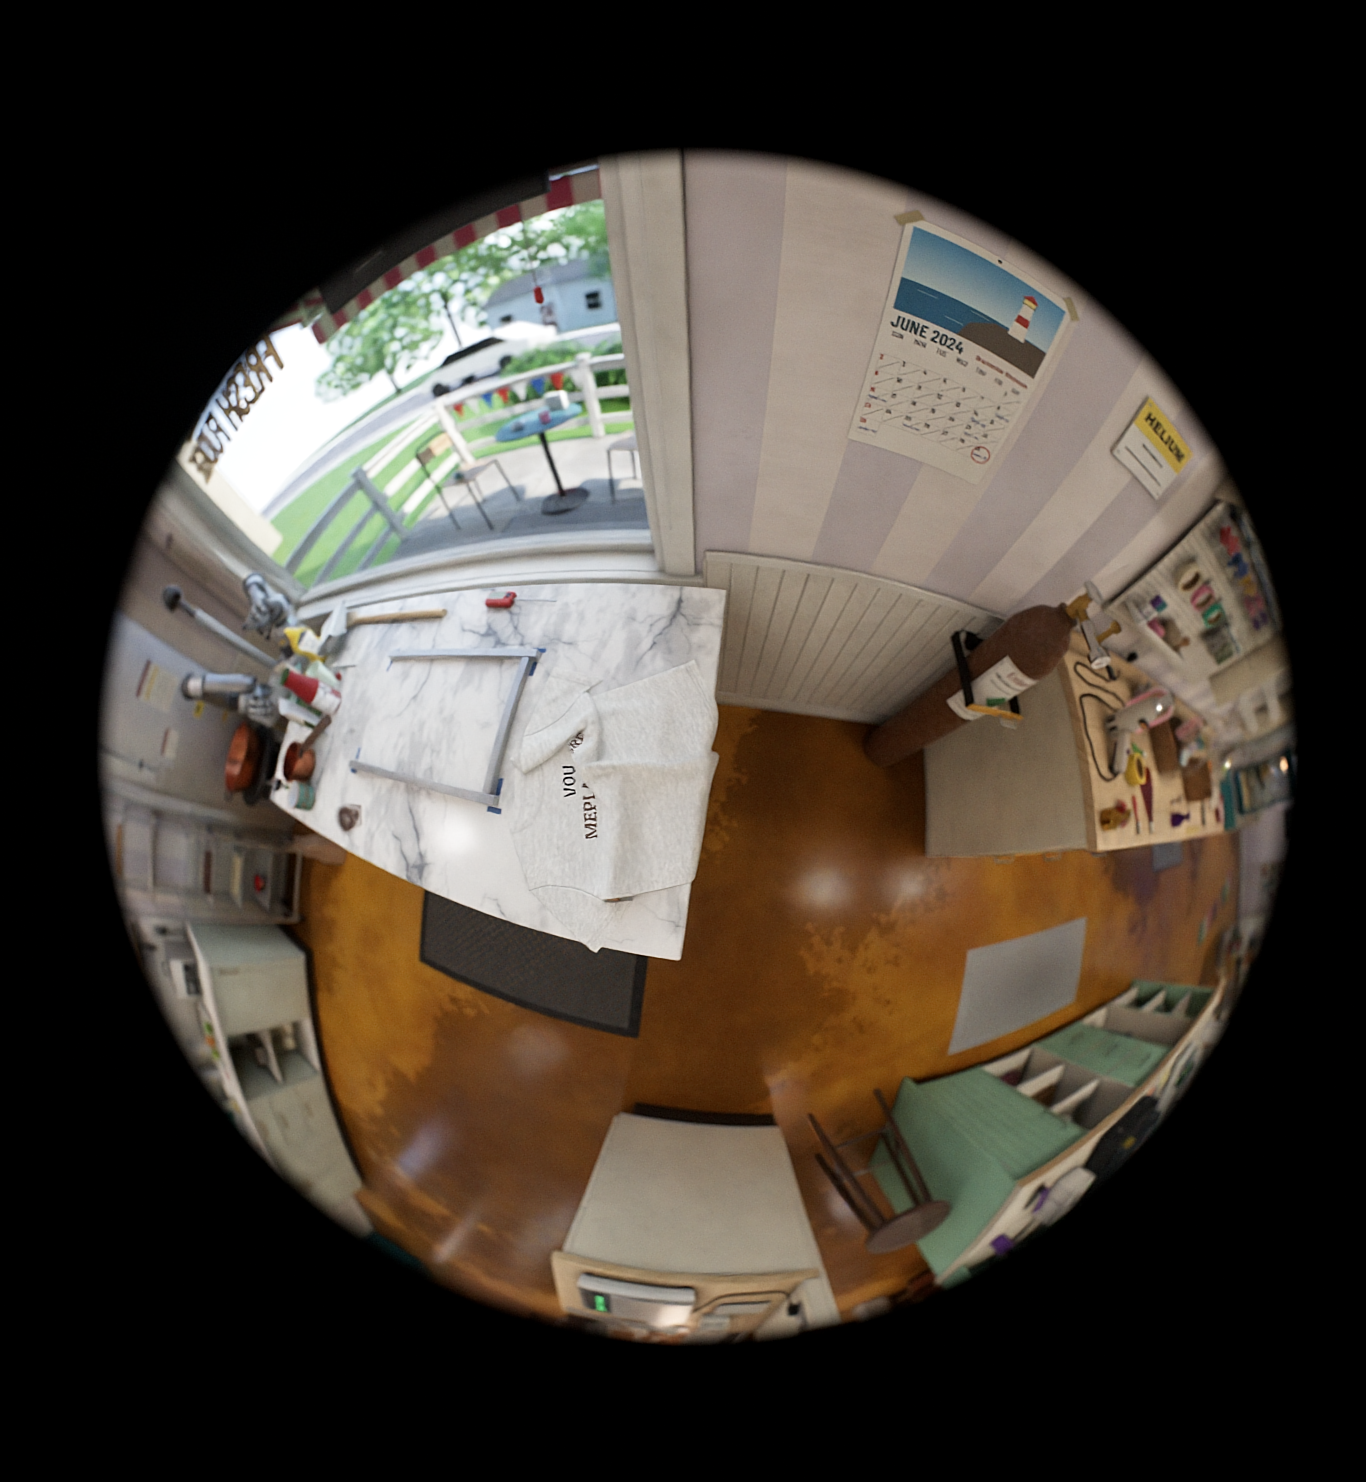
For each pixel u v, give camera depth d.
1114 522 0.266
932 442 0.350
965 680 0.751
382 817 0.571
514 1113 0.924
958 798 1.145
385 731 0.635
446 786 0.573
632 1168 0.587
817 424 0.390
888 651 0.966
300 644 0.611
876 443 0.392
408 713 0.647
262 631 0.447
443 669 0.679
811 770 1.445
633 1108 0.979
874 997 1.126
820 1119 0.925
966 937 1.172
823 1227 0.573
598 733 0.590
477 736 0.624
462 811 0.577
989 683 0.690
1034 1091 0.551
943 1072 0.940
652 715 0.613
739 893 1.298
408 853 0.549
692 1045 1.094
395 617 0.730
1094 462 0.199
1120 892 1.092
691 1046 1.092
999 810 0.895
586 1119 0.944
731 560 0.733
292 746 0.567
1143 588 0.321
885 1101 0.860
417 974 1.146
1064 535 0.376
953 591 0.666
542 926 0.514
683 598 0.711
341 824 0.562
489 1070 1.005
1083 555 0.386
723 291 0.192
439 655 0.672
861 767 1.443
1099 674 0.607
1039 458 0.270
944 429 0.318
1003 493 0.376
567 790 0.586
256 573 0.418
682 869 0.542
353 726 0.644
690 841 0.555
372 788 0.592
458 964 1.172
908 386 0.273
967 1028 1.002
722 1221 0.366
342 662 0.717
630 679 0.652
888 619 0.829
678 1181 0.547
